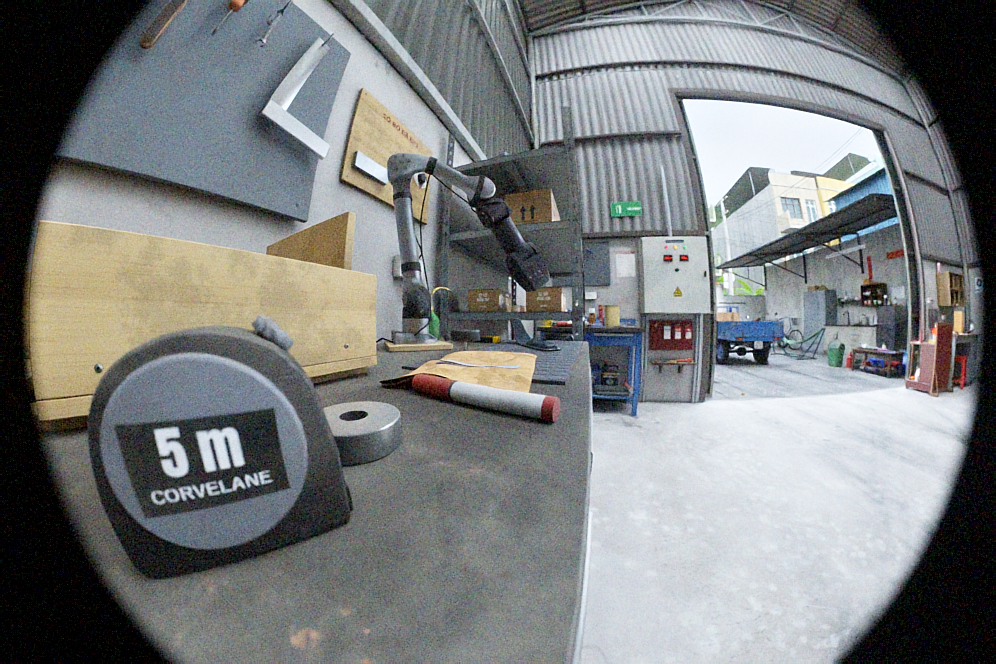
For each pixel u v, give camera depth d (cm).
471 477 9.8
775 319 596.6
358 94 54.8
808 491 69.6
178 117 16.7
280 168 37.2
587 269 271.2
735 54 186.4
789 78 160.7
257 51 24.1
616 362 262.9
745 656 20.2
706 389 244.4
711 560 57.8
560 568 5.2
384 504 7.5
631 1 223.2
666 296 225.8
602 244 265.1
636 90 245.4
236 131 27.0
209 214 28.2
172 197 21.4
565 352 48.7
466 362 36.2
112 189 11.5
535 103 279.6
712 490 96.7
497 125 169.3
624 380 259.7
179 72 13.3
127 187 13.8
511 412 17.0
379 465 10.1
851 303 336.2
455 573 5.0
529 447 12.5
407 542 5.9
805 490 71.2
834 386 194.9
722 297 783.6
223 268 12.9
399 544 5.8
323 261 27.0
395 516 7.0
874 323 251.6
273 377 5.0
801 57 142.4
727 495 89.8
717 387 275.9
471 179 60.8
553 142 278.1
